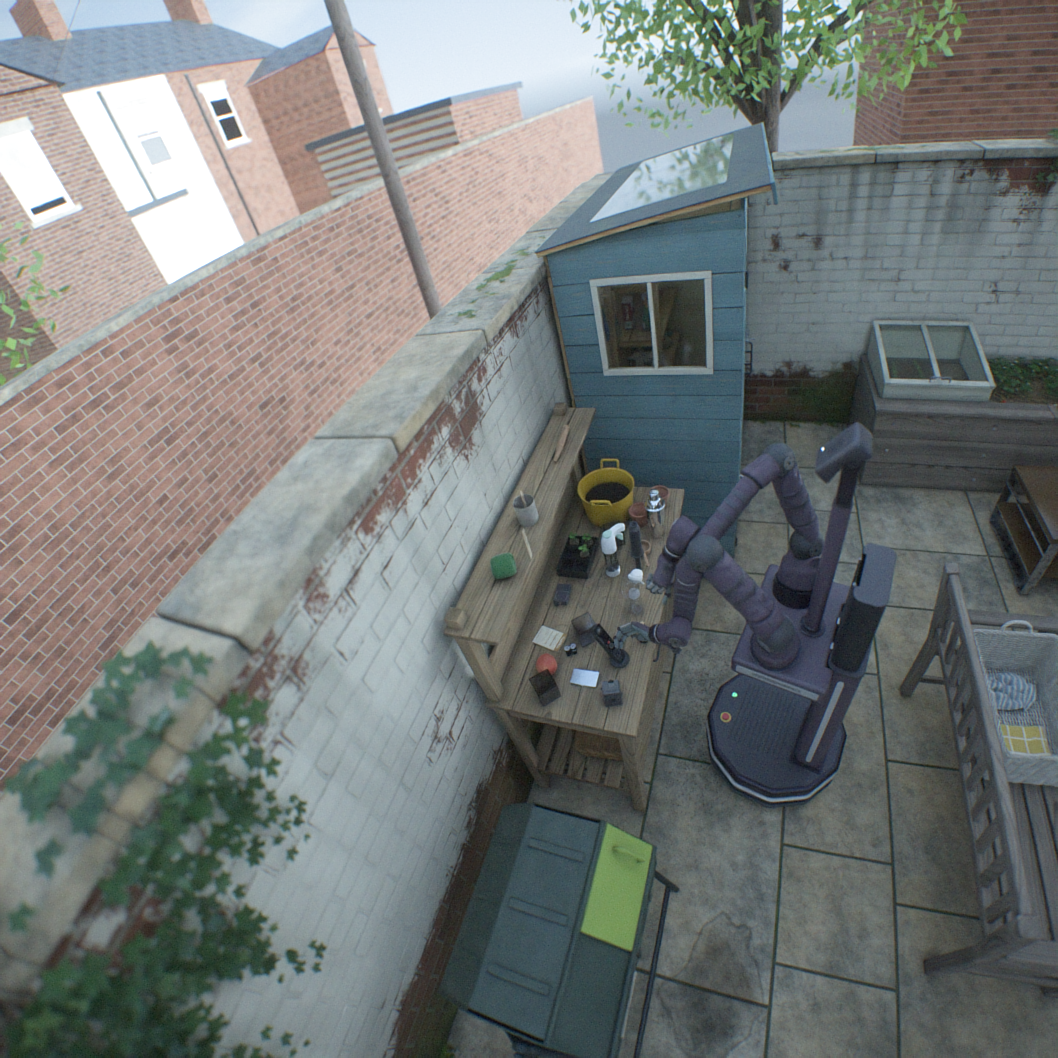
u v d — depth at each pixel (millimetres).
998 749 1313
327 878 1164
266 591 951
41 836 655
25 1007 532
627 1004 1267
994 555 2757
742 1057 1554
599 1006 1137
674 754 2424
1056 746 1628
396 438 1288
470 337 1629
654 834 2184
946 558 2827
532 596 2152
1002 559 2724
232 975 833
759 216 3131
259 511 1160
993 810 1560
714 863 2043
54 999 545
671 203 1836
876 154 2649
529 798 2419
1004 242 2705
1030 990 1452
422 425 1392
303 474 1235
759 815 2137
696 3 3519
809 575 1662
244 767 940
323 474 1212
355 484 1160
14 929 535
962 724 1616
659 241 1895
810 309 3426
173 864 729
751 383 3963
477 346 1631
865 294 3225
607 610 2037
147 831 707
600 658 1889
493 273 2107
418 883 1552
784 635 1424
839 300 3313
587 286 2115
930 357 2978
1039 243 2633
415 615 1477
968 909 1681
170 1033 724
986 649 1851
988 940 1195
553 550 2338
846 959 1685
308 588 1091
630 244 1938
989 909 1250
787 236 3153
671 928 1905
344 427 1369
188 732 793
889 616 2664
